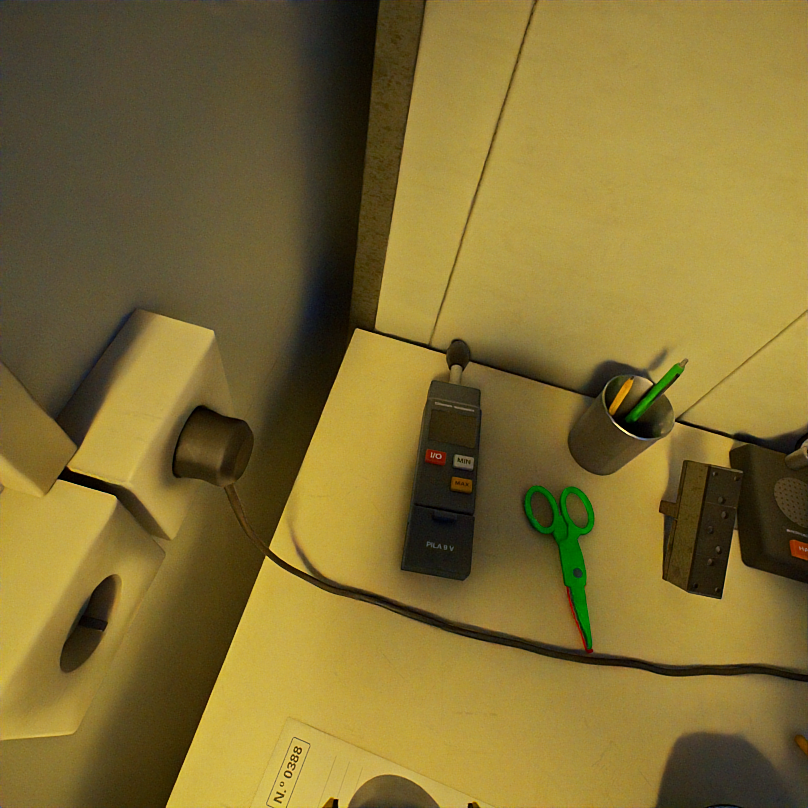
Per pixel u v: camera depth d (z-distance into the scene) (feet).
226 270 1.161
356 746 1.316
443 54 1.217
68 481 0.760
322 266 2.059
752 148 1.219
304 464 1.698
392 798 0.637
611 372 1.966
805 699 1.548
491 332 1.947
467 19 1.148
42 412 0.617
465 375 1.989
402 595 1.529
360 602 1.500
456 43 1.192
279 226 1.424
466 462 1.676
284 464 2.455
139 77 0.700
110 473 0.700
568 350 1.925
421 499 1.603
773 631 1.643
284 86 1.181
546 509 1.746
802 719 1.517
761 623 1.650
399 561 1.580
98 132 0.655
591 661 1.493
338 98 1.616
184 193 0.894
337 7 1.375
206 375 0.857
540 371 2.061
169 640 1.512
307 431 2.823
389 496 1.685
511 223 1.542
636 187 1.361
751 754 1.447
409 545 1.522
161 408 0.761
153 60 0.718
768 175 1.259
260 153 1.158
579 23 1.103
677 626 1.604
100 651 0.762
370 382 1.906
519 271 1.681
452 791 1.294
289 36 1.131
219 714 1.307
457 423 1.762
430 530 1.555
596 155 1.319
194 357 0.816
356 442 1.769
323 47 1.357
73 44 0.581
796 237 1.367
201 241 1.006
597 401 1.694
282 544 1.553
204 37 0.821
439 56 1.223
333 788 1.261
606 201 1.413
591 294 1.686
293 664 1.391
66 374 0.726
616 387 1.756
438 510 1.593
